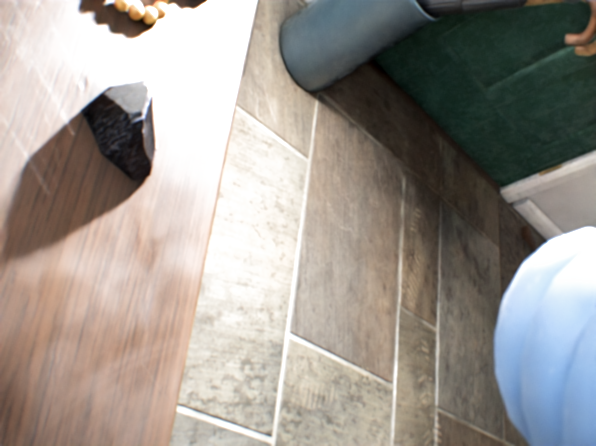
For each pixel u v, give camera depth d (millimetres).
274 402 1432
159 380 370
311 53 1692
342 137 1875
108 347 351
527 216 2759
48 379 322
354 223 1820
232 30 489
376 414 1695
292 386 1486
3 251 320
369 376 1714
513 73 2123
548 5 1879
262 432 1386
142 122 365
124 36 409
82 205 359
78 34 384
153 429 360
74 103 370
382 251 1894
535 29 1955
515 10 1902
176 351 383
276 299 1513
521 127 2341
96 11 397
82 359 338
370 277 1818
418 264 2026
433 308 2035
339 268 1720
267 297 1492
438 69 2114
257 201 1542
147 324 373
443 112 2285
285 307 1530
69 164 359
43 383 320
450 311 2110
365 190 1901
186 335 392
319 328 1603
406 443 1763
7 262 320
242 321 1417
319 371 1567
